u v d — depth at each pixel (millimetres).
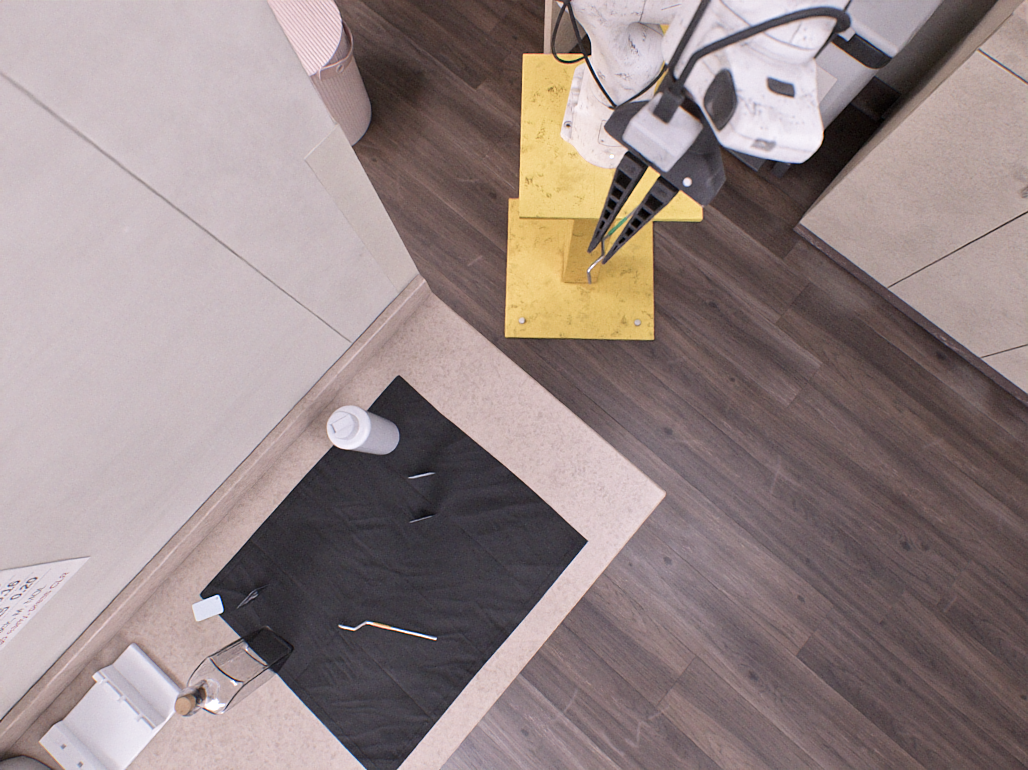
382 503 739
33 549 492
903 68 1579
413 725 696
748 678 1496
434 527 733
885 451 1580
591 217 1006
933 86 1096
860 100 1733
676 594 1534
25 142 271
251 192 409
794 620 1516
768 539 1550
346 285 611
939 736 1463
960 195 1171
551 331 1644
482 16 1826
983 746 1457
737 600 1527
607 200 462
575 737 1483
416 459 747
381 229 586
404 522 735
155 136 321
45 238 311
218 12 301
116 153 310
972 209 1177
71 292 347
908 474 1569
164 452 552
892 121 1325
